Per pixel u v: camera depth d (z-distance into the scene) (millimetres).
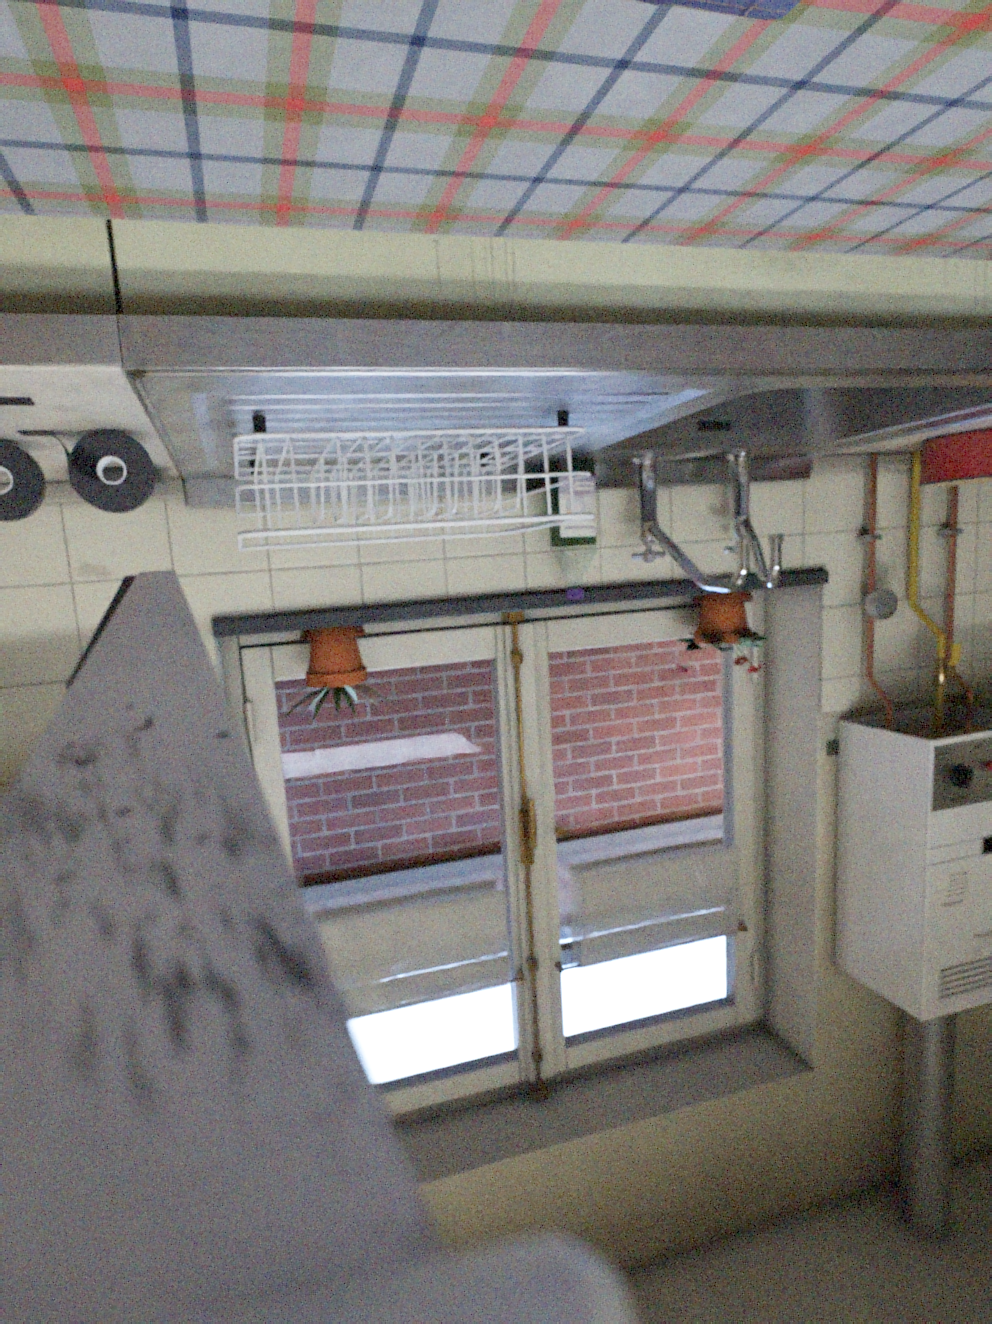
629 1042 1654
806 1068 1620
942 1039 1498
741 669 1608
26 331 526
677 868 1570
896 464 1443
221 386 614
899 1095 1690
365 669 1254
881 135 433
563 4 313
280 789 1372
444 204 478
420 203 475
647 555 1248
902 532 1483
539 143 416
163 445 854
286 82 350
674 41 341
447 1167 1421
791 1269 1526
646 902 1559
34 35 310
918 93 394
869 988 1624
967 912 1377
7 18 300
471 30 325
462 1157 1442
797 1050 1658
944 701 1578
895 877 1407
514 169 442
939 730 1438
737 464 1270
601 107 387
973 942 1391
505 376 629
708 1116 1549
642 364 655
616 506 1310
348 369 590
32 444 793
